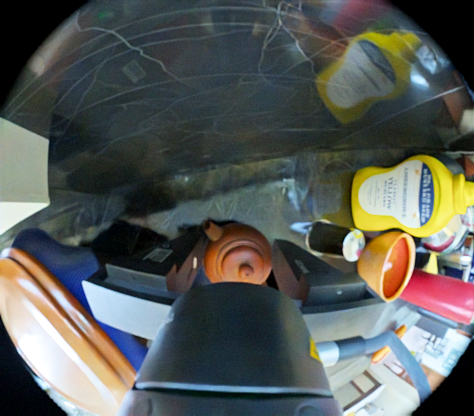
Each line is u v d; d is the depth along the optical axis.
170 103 0.064
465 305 0.081
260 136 0.136
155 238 0.190
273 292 0.052
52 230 0.159
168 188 0.191
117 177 0.136
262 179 0.209
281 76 0.060
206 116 0.085
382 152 0.249
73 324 0.056
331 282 0.070
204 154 0.151
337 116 0.110
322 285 0.068
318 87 0.070
